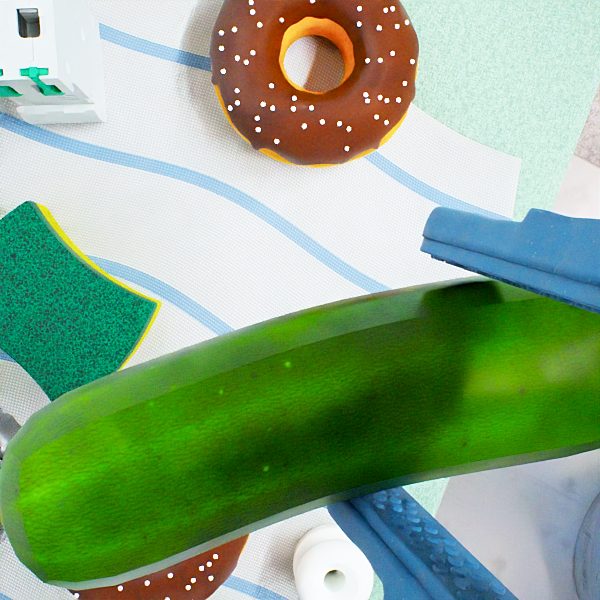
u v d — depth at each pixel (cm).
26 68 28.7
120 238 37.6
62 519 12.4
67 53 30.4
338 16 34.5
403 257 38.8
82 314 35.0
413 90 35.4
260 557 38.9
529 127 39.1
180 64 37.6
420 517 16.0
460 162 38.8
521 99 39.0
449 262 16.5
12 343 34.8
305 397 14.1
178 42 37.5
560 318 15.7
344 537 38.4
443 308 15.6
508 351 15.2
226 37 34.1
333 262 38.6
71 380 35.0
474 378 15.0
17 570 38.1
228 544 34.9
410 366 14.8
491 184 39.0
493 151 38.9
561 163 39.4
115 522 12.6
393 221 38.7
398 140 38.5
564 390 15.4
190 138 37.8
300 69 38.0
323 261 38.5
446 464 15.5
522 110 39.0
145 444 12.9
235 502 13.6
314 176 38.3
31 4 28.6
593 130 129.2
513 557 44.8
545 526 44.9
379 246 38.7
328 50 38.1
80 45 32.7
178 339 38.2
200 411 13.5
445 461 15.4
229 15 34.1
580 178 44.2
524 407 15.3
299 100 34.1
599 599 41.7
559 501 44.9
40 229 34.8
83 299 35.0
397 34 34.4
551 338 15.4
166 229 37.8
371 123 34.3
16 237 34.7
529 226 13.3
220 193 38.0
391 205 38.7
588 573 43.1
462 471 16.2
